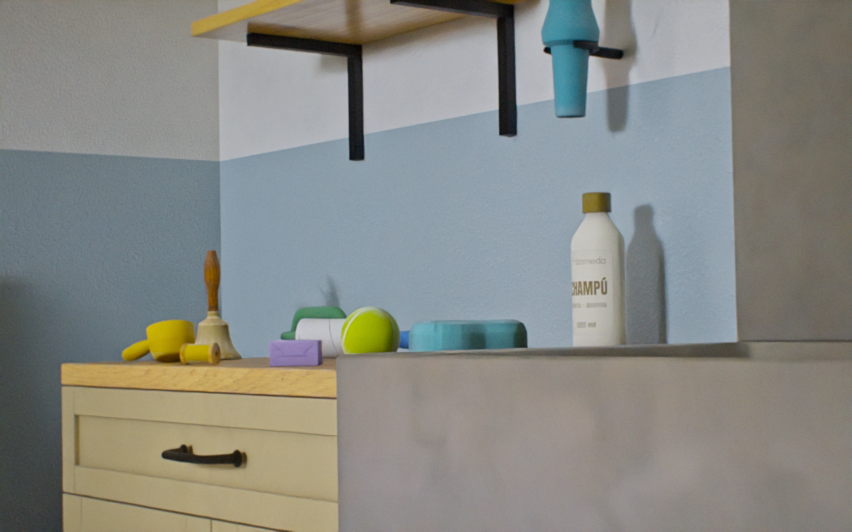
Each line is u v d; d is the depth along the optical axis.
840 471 0.980
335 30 2.299
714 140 1.845
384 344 1.674
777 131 1.755
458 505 1.285
